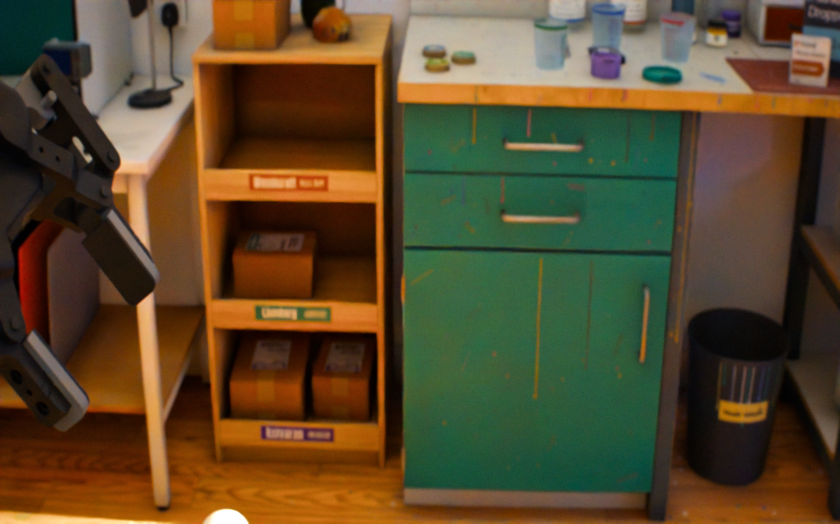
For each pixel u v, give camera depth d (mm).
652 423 2550
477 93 2297
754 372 2639
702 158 2998
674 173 2357
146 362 2537
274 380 2832
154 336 2529
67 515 2639
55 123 507
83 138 507
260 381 2825
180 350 2868
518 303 2466
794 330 3052
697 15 2836
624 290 2447
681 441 2956
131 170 2351
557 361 2508
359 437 2811
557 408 2546
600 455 2582
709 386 2702
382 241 2640
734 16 2694
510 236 2417
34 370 443
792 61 2318
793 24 2780
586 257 2426
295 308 2703
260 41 2525
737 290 3118
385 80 2641
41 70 497
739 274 3102
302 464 2856
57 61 2349
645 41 2653
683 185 2374
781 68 2467
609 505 2692
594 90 2285
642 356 2454
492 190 2385
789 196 3022
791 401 3124
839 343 3159
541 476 2605
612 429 2559
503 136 2346
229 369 2945
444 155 2364
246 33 2519
